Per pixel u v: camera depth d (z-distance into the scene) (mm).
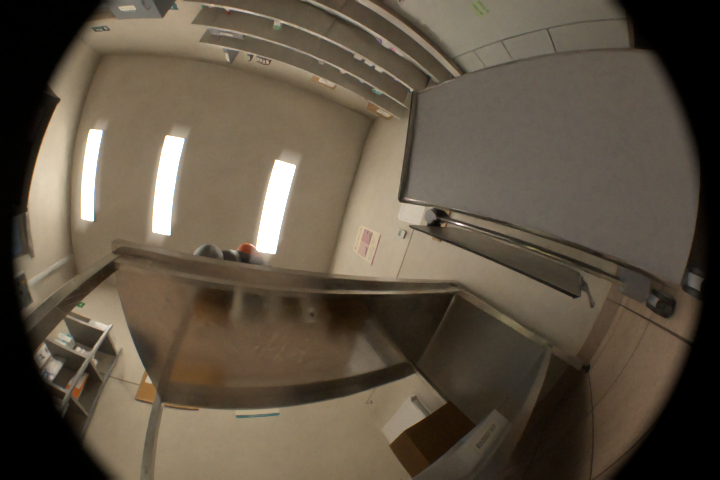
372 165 2282
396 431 1051
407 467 413
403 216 1648
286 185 2236
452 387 904
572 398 288
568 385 376
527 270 334
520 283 751
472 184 424
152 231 1554
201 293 432
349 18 634
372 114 2334
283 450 875
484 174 391
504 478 223
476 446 181
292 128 2099
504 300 808
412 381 1178
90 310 736
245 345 540
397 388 1276
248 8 525
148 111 1107
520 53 362
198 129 1550
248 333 536
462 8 301
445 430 483
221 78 1454
